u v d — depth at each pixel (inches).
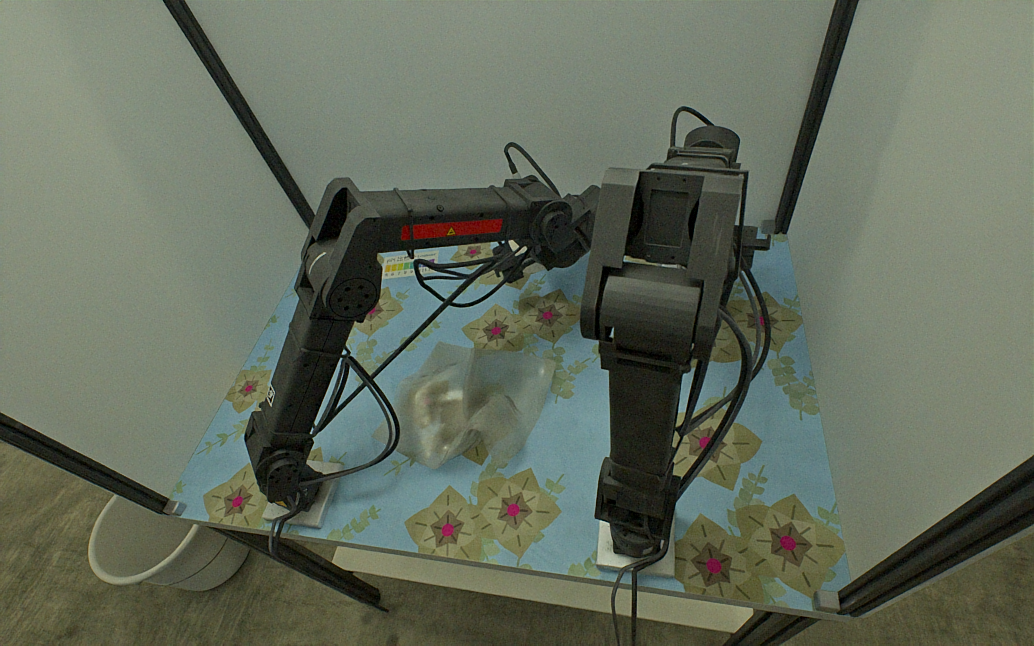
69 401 25.35
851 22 24.41
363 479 29.31
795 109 28.84
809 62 26.81
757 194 33.57
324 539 27.73
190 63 31.29
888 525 19.11
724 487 25.57
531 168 34.99
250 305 36.69
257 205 37.02
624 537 22.24
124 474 28.17
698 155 18.81
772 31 25.97
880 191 20.77
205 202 32.69
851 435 22.79
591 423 28.91
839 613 21.45
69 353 25.27
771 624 27.76
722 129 23.09
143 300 28.89
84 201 25.70
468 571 44.22
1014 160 13.14
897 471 18.58
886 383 19.67
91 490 67.25
